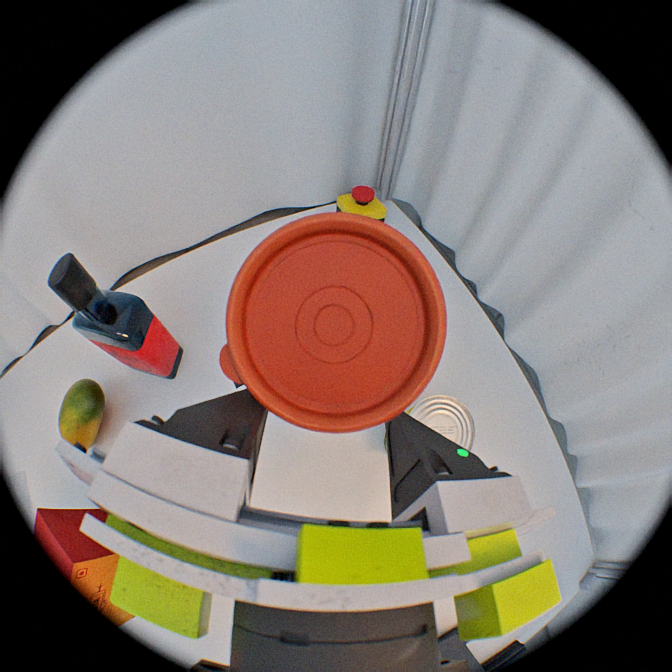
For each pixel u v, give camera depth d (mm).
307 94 297
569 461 532
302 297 107
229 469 64
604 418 254
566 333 297
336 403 111
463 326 415
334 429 105
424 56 251
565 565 220
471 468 90
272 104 303
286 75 258
